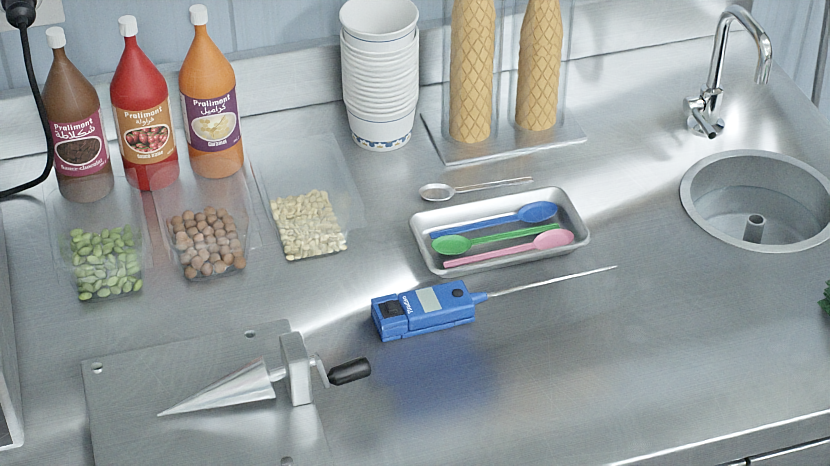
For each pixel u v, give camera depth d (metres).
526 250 1.360
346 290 1.329
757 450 1.214
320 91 1.553
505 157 1.488
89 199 1.425
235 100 1.415
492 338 1.278
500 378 1.239
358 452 1.174
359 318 1.299
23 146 1.484
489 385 1.233
